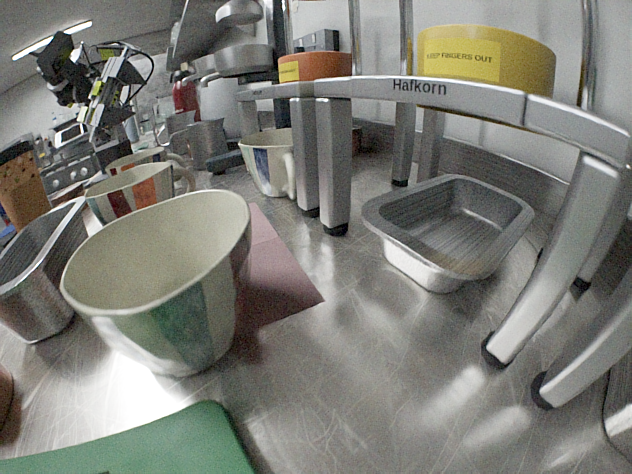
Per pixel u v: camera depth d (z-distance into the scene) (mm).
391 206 188
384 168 374
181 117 552
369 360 122
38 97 2001
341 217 214
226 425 86
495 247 130
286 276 181
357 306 154
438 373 109
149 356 85
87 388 99
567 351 72
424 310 146
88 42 1917
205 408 92
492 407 86
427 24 270
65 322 132
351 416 98
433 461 73
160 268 160
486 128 280
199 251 170
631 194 74
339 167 186
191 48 1185
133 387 106
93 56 303
